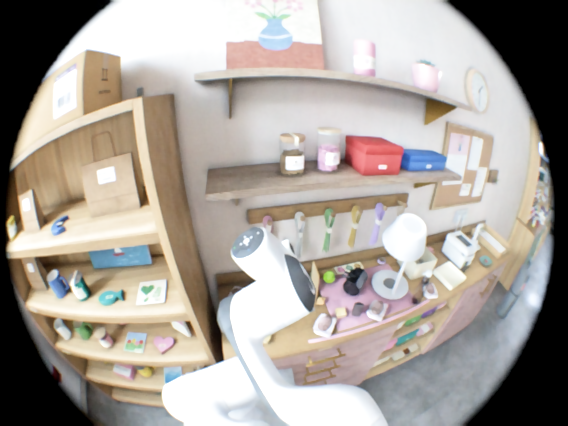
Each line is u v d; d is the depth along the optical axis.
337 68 0.727
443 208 1.185
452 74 0.792
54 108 0.301
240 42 0.565
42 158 0.553
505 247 1.188
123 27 0.456
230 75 0.494
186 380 0.377
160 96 0.493
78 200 0.692
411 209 1.142
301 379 0.992
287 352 0.784
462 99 0.873
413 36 0.678
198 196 0.858
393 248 0.873
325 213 0.969
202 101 0.696
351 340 0.837
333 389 0.267
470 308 1.276
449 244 1.163
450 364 1.332
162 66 0.596
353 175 0.755
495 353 1.203
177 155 0.712
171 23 0.518
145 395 1.117
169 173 0.594
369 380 1.393
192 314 0.665
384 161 0.741
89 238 0.482
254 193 0.665
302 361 0.878
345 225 1.084
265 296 0.374
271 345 0.810
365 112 0.834
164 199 0.527
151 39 0.529
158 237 0.519
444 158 0.840
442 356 1.426
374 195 1.039
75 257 0.807
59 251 0.455
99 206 0.568
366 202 1.025
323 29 0.640
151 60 0.573
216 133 0.762
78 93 0.318
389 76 0.770
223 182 0.704
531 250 1.517
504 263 1.093
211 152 0.790
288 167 0.720
